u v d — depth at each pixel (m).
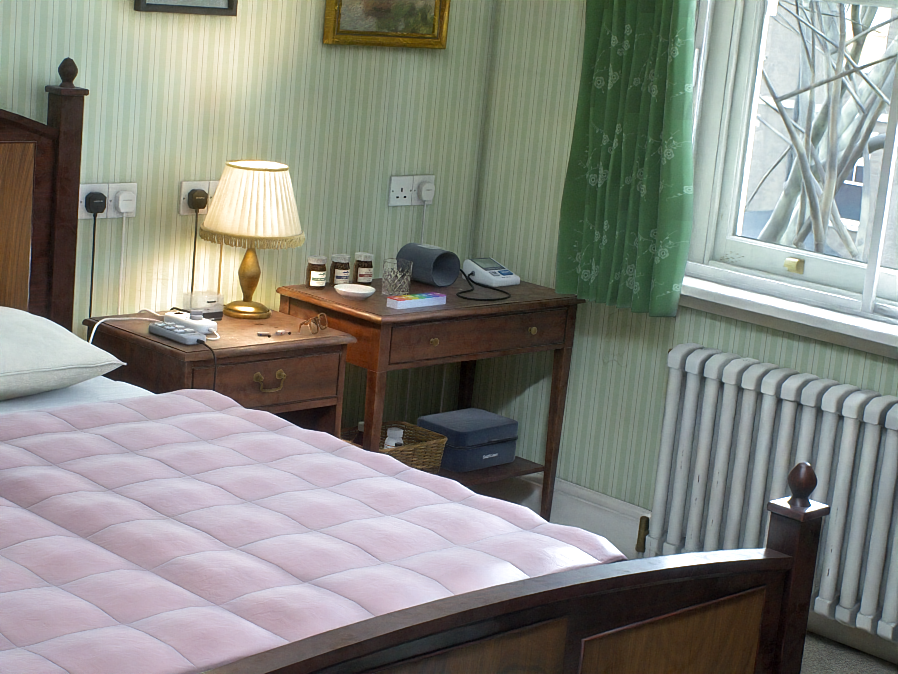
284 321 4.609
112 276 4.584
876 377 4.543
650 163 4.750
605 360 5.163
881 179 4.505
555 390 5.178
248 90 4.765
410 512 3.238
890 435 4.323
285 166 4.594
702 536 4.807
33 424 3.549
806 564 2.929
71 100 4.278
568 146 5.196
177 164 4.653
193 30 4.600
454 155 5.359
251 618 2.691
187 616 2.633
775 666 2.947
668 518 4.884
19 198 4.247
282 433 3.693
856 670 4.479
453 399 5.581
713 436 4.753
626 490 5.148
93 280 4.546
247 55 4.738
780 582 2.913
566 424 5.288
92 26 4.387
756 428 4.656
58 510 3.076
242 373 4.313
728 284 4.854
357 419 5.306
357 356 4.686
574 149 4.916
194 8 4.544
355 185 5.105
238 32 4.701
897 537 4.333
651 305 4.790
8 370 3.735
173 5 4.502
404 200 5.240
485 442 5.130
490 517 3.244
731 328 4.845
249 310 4.599
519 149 5.330
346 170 5.069
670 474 4.829
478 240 5.478
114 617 2.635
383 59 5.078
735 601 2.823
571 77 5.167
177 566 2.859
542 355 5.332
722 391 4.723
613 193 4.868
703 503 4.753
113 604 2.671
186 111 4.638
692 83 4.690
